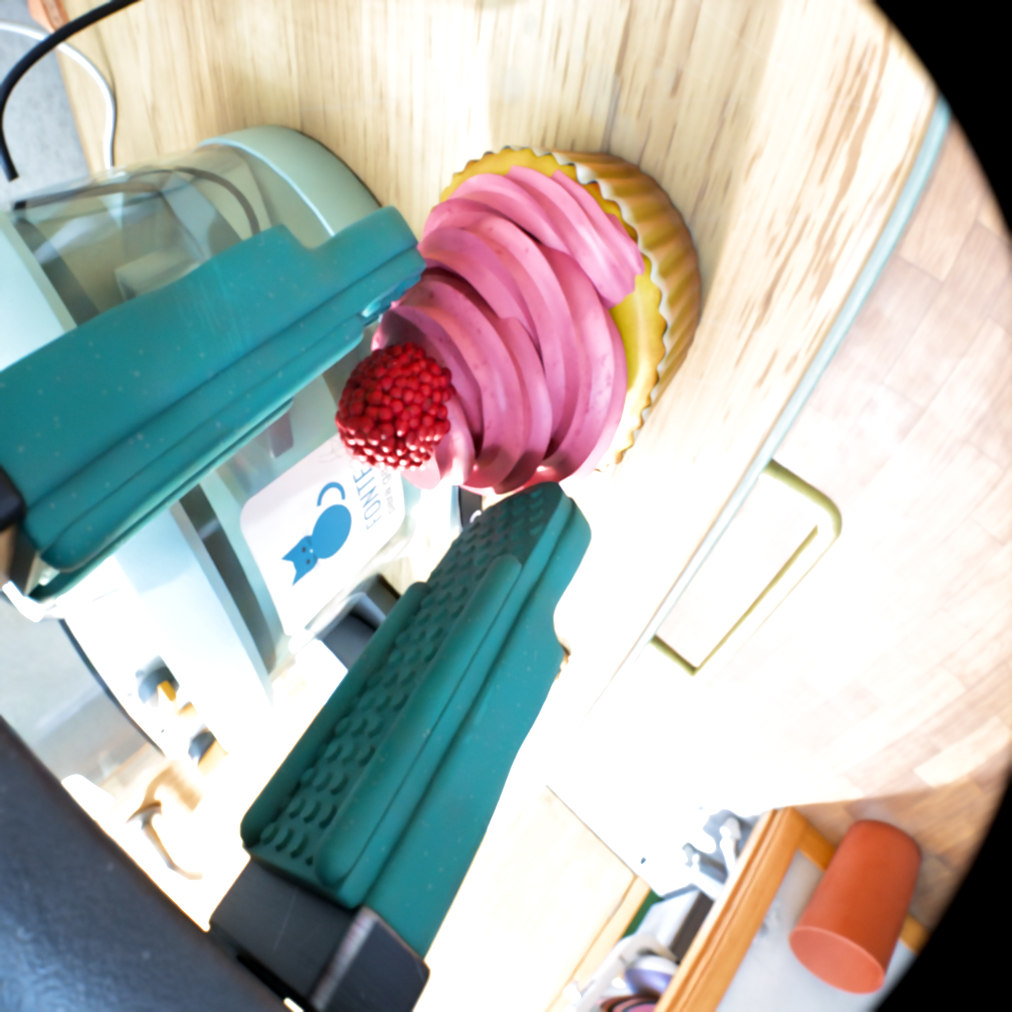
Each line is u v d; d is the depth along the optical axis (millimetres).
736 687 1263
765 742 1273
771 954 1125
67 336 51
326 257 75
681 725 1484
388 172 165
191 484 80
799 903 1185
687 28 91
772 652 1136
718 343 118
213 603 135
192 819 672
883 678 957
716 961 1112
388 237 83
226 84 201
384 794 62
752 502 1009
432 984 1912
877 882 999
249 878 73
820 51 78
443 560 111
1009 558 694
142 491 54
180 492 79
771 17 81
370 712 82
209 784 656
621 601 184
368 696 85
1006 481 659
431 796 64
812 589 995
